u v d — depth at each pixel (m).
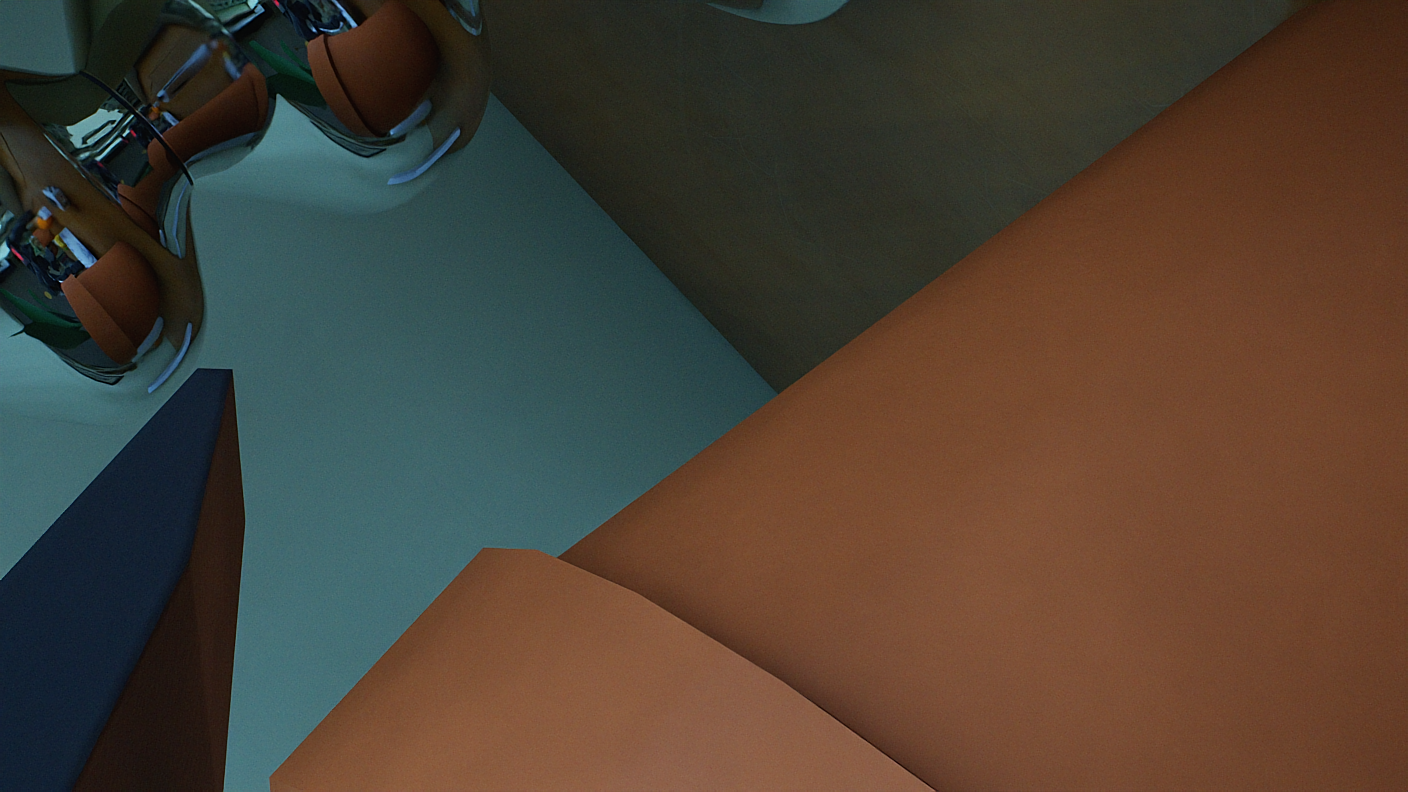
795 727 0.267
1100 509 0.282
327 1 0.364
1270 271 0.297
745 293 0.565
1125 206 0.315
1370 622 0.274
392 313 0.581
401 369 0.582
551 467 0.591
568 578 0.293
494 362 0.587
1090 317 0.301
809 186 0.499
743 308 0.572
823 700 0.274
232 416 0.143
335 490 0.578
